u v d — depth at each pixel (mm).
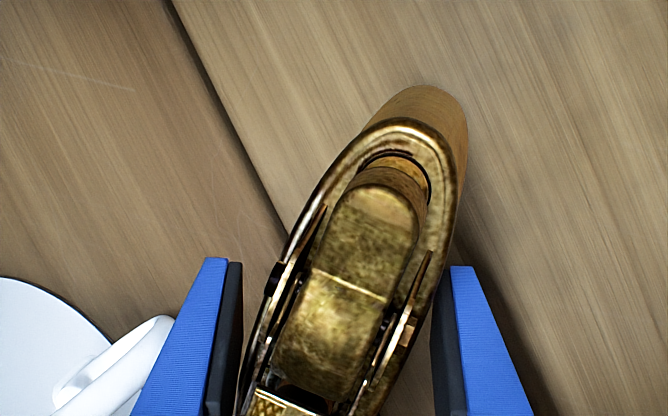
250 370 152
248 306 237
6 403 228
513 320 213
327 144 213
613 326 206
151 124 227
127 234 241
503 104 196
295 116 213
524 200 202
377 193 124
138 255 243
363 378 138
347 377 129
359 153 139
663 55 181
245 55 212
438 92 155
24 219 252
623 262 199
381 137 137
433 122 142
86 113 232
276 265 136
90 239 246
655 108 185
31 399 232
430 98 151
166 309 246
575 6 183
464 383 136
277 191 222
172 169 229
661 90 183
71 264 252
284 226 226
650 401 209
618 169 192
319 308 128
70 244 249
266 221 227
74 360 246
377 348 134
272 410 135
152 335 225
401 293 144
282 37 207
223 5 209
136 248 242
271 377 151
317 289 128
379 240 126
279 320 134
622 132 189
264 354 132
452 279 155
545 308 210
